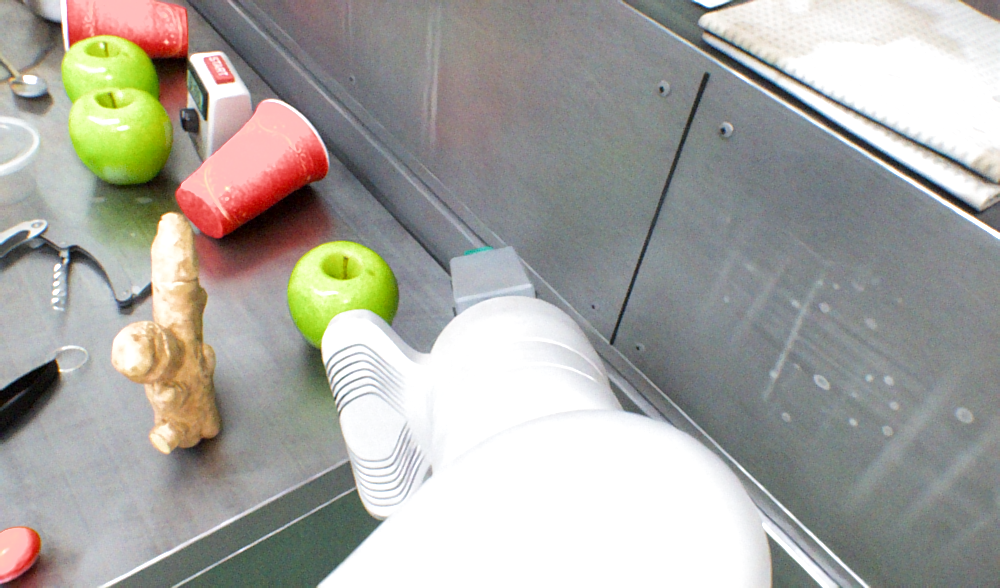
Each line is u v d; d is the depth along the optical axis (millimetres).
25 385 522
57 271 592
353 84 711
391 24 622
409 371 317
